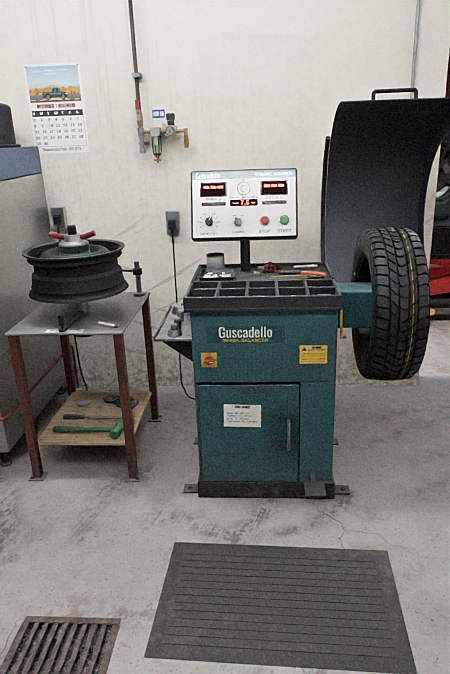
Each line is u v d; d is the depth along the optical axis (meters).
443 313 4.422
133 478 2.526
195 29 2.748
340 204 2.948
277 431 2.245
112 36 2.783
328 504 2.310
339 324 2.269
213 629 1.736
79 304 2.499
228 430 2.258
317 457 2.289
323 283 2.250
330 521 2.210
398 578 1.920
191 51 2.784
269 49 2.758
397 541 2.091
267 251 3.112
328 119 2.853
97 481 2.522
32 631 1.762
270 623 1.750
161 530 2.195
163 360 3.386
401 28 2.690
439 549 2.044
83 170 3.021
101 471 2.597
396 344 2.044
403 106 2.441
